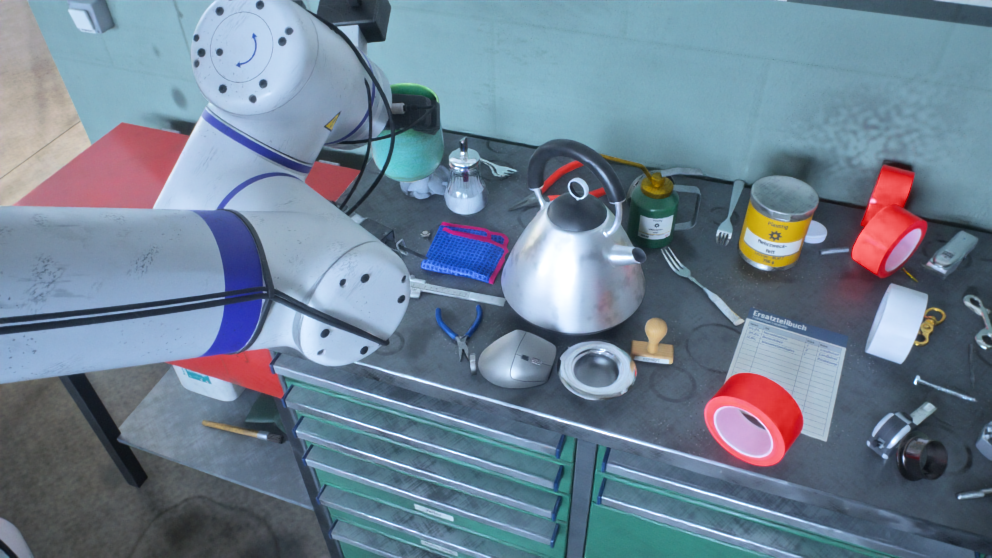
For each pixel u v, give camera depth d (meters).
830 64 1.243
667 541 1.216
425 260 1.277
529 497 1.240
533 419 1.073
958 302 1.192
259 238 0.493
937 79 1.198
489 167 1.496
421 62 1.526
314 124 0.622
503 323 1.187
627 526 1.229
